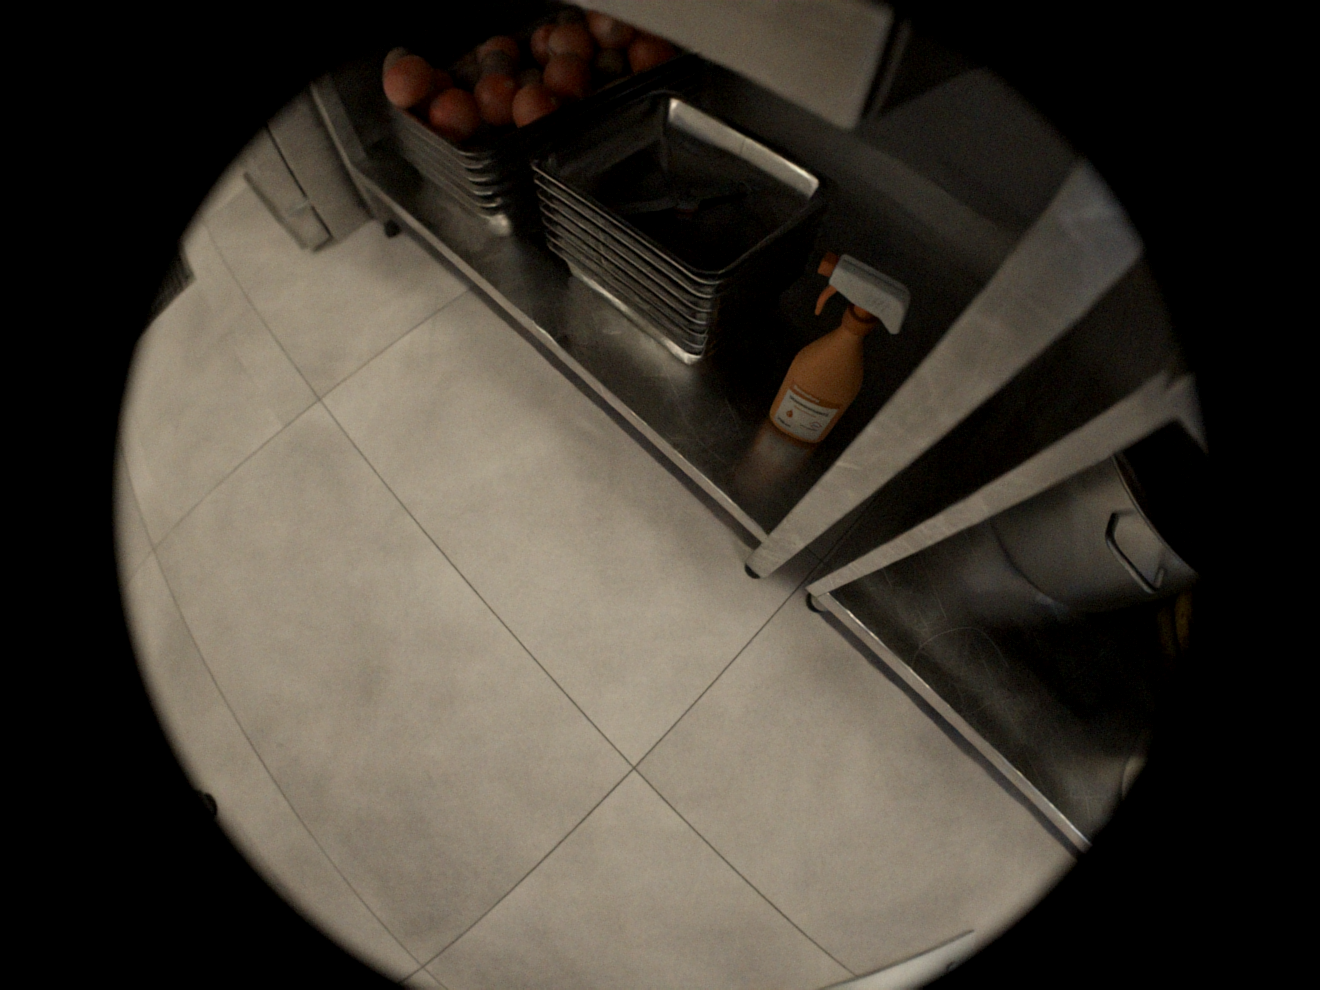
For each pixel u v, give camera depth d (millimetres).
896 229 818
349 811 652
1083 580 532
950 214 802
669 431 661
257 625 739
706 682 740
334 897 604
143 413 869
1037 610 601
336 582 770
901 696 739
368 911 602
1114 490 442
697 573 797
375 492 827
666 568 798
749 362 704
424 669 730
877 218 826
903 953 604
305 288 984
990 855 654
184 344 931
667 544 812
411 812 658
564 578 787
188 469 829
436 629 752
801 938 616
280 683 710
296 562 778
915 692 742
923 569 616
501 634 754
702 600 782
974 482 320
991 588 610
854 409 683
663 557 804
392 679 723
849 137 833
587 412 894
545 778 685
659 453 870
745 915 627
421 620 756
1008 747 541
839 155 876
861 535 578
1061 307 184
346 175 931
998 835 665
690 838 663
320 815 646
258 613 745
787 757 705
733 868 651
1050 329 195
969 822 673
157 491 811
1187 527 560
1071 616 599
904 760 706
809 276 767
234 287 987
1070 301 179
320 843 631
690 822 671
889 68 160
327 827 641
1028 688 566
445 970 579
